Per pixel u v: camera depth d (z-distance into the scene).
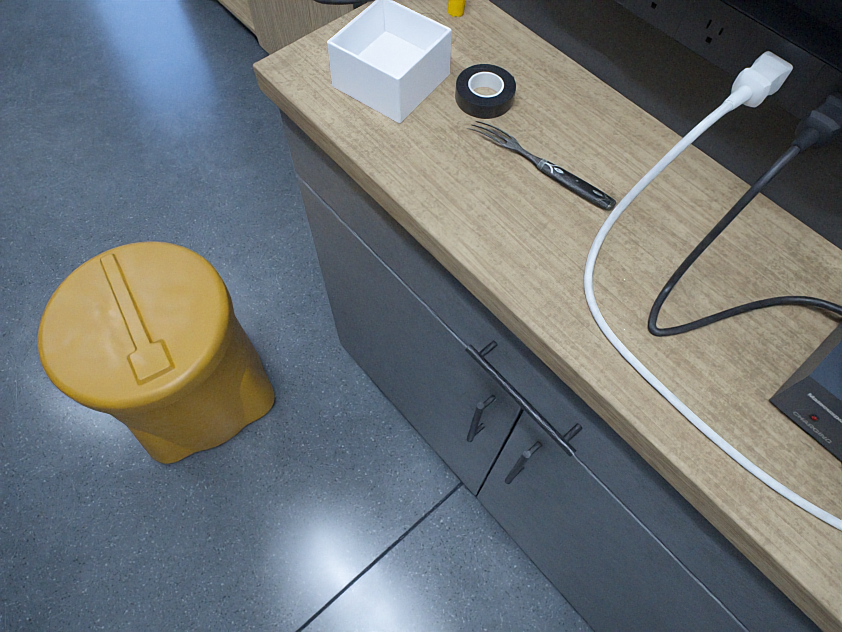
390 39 0.689
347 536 1.313
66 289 1.138
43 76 1.960
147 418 1.145
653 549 0.666
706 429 0.494
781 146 0.571
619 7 0.618
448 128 0.656
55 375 1.058
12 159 1.798
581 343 0.538
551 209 0.606
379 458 1.392
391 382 1.219
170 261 1.167
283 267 1.629
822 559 0.456
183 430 1.241
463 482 1.259
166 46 2.029
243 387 1.296
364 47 0.681
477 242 0.587
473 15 0.742
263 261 1.637
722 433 0.500
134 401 1.041
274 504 1.343
